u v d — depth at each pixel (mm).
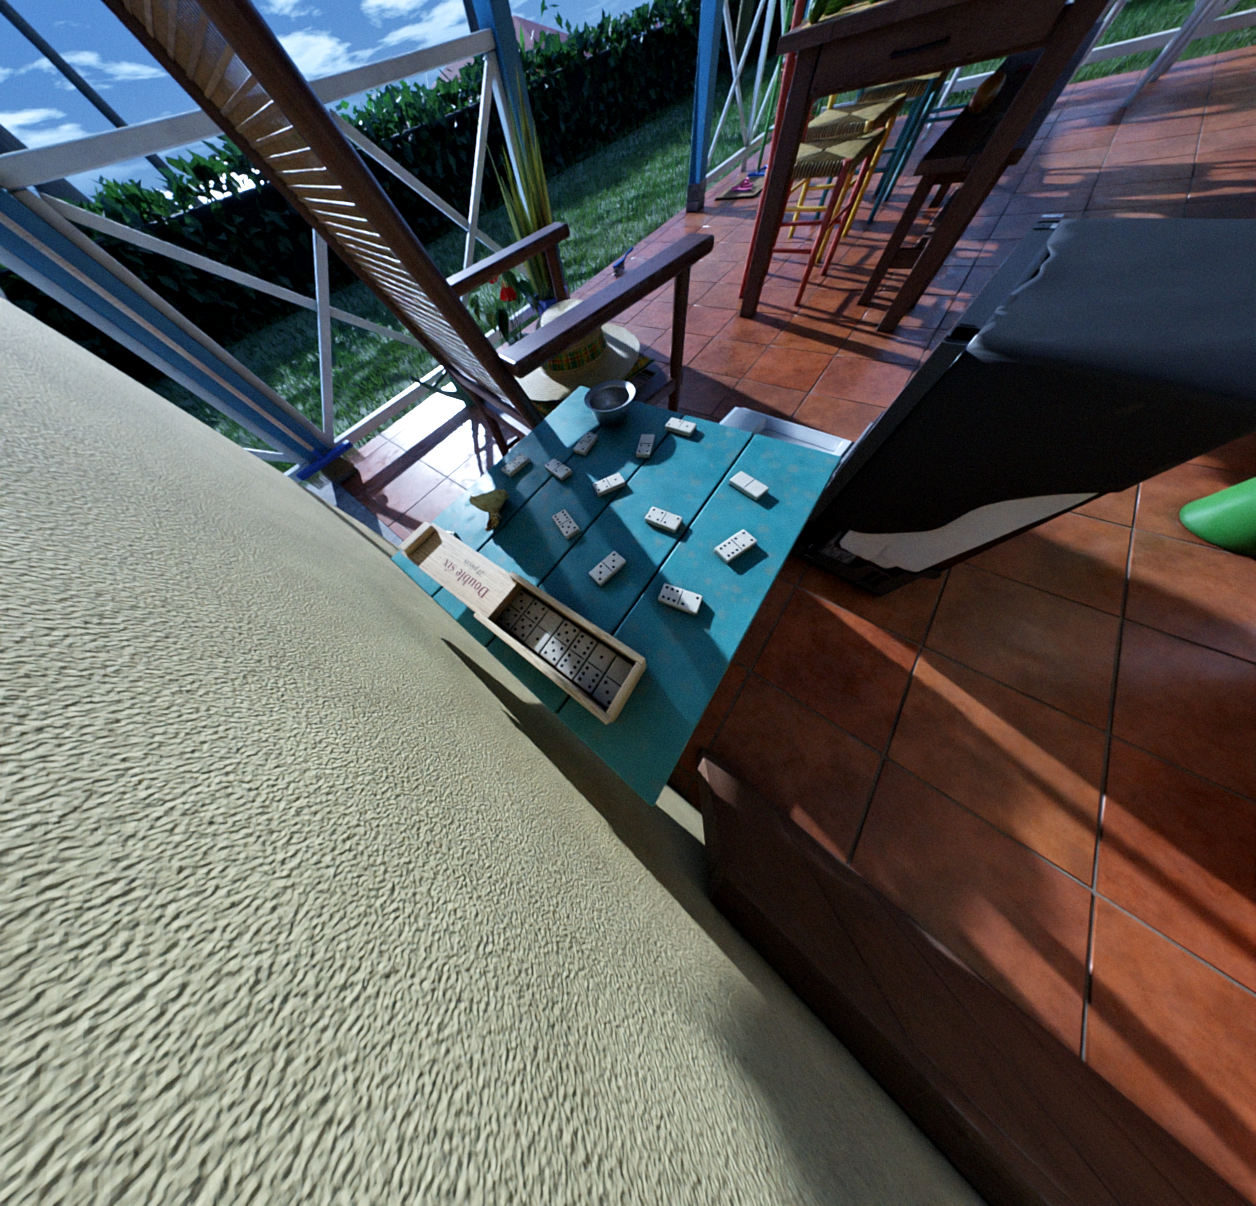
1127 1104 414
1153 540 760
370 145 1140
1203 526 740
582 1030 112
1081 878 529
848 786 632
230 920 77
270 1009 70
